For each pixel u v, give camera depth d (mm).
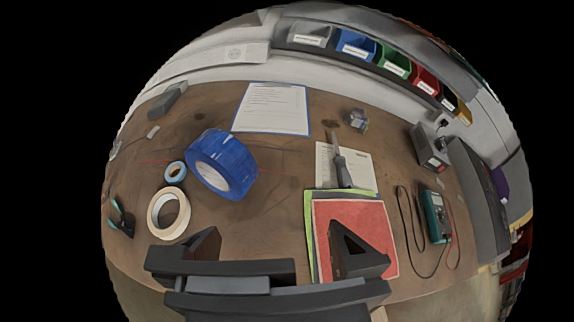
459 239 489
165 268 58
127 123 260
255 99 444
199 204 300
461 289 1562
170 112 350
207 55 291
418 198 480
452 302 1451
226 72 453
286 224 338
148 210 232
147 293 728
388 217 416
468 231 531
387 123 595
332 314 60
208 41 243
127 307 501
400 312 1253
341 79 544
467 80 312
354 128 512
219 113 395
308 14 221
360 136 504
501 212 619
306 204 361
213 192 317
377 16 184
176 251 66
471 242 516
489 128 536
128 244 205
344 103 563
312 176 396
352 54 307
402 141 575
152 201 241
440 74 373
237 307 54
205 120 374
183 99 382
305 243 335
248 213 324
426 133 517
